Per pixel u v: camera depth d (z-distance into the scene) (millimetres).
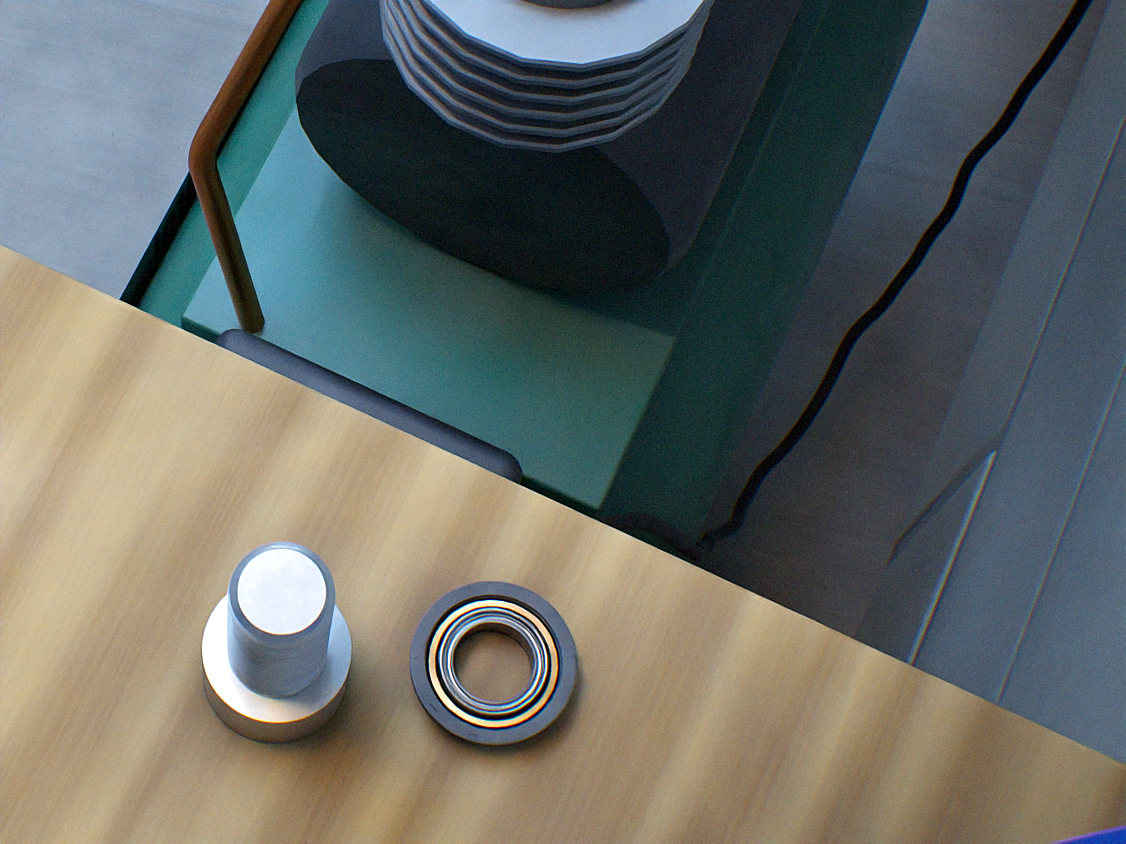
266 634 464
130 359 552
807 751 523
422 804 518
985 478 1153
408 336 998
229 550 537
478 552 537
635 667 529
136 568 535
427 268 1008
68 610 532
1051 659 822
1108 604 775
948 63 1474
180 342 554
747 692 527
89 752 521
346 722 524
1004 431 1159
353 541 538
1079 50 1478
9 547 537
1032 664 848
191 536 538
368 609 533
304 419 548
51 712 524
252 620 465
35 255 1424
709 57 894
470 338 998
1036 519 971
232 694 505
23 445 545
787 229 1101
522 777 520
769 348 1116
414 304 1003
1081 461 932
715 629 532
